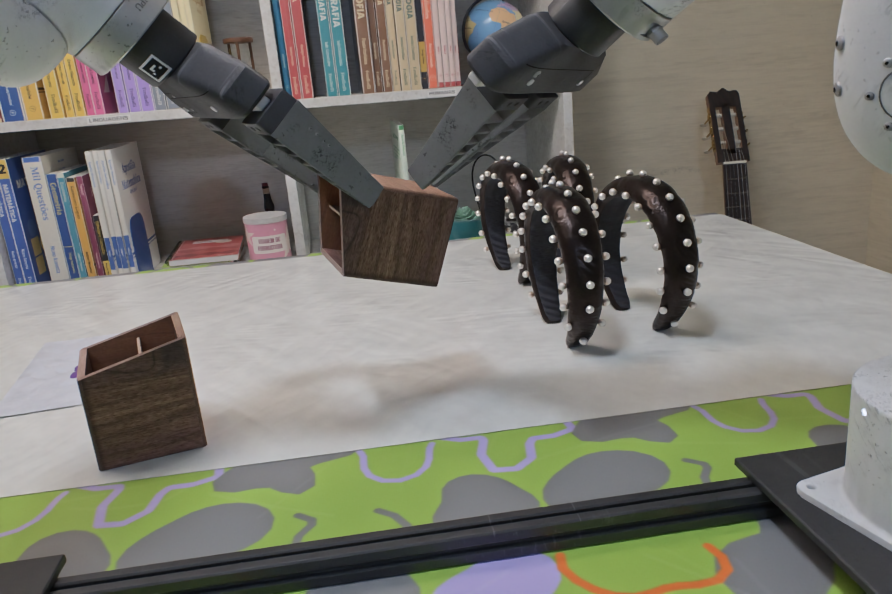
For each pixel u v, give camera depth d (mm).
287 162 627
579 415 616
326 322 899
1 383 783
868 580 368
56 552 485
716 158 1754
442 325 858
